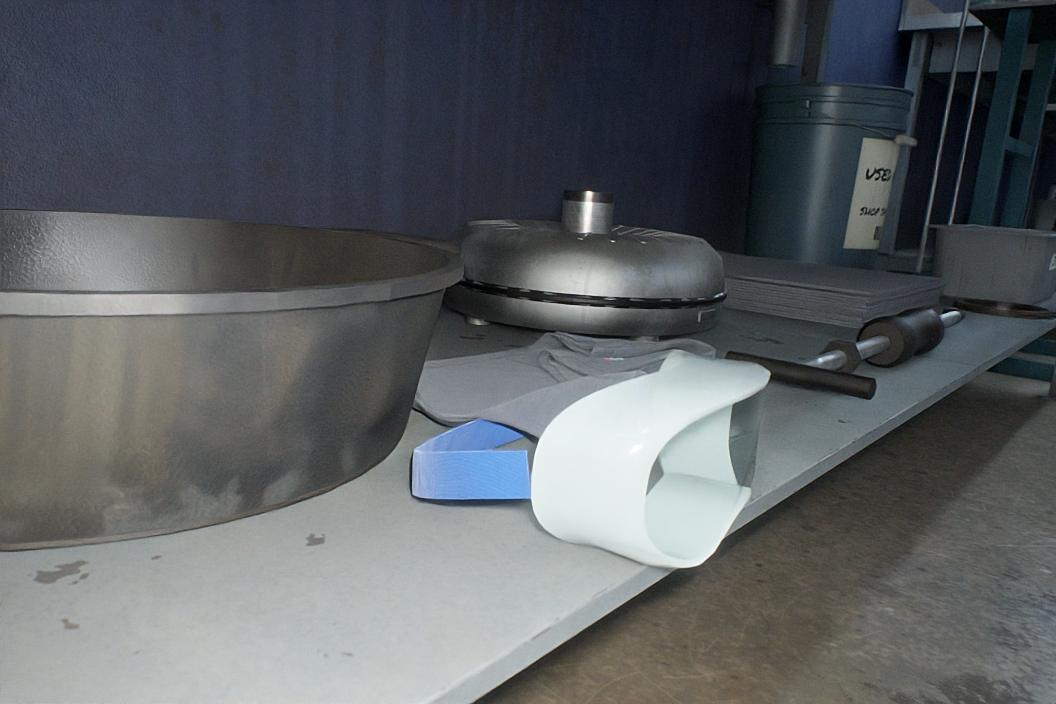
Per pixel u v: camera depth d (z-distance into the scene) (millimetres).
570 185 1390
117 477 314
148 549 329
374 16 1017
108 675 250
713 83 1702
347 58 998
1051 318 1246
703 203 1767
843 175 1615
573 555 349
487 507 393
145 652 262
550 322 750
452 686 257
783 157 1655
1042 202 3440
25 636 267
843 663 678
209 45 864
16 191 752
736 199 1886
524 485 337
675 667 653
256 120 920
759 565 842
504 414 460
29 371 286
